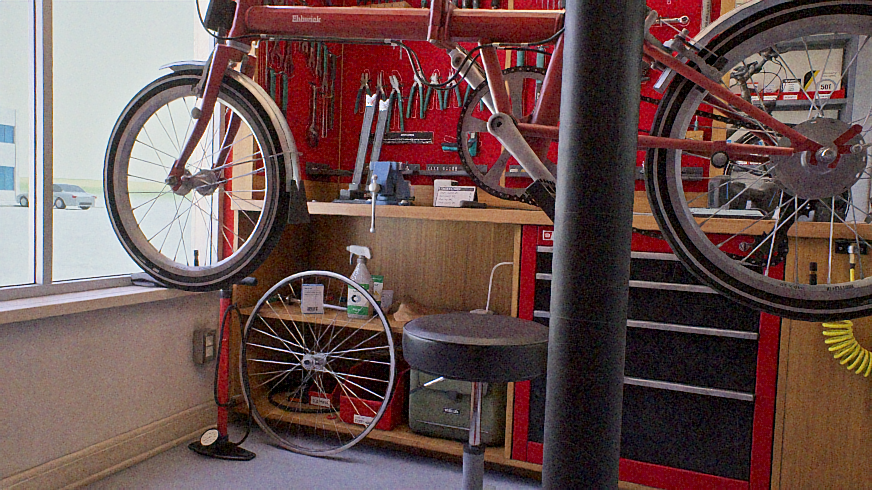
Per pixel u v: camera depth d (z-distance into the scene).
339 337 2.784
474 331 1.419
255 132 1.164
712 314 1.784
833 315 0.822
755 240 0.904
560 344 0.531
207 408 2.407
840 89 4.650
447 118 2.674
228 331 2.181
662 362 1.839
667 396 1.838
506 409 2.122
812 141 0.773
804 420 1.701
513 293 1.989
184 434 2.302
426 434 2.190
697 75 0.836
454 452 2.086
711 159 0.806
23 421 1.764
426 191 2.719
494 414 2.082
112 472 2.013
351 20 1.068
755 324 1.744
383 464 2.159
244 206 2.345
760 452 1.745
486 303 2.521
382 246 2.687
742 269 0.864
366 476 2.060
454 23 0.999
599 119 0.508
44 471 1.819
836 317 0.823
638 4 0.509
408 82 2.735
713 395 1.771
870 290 0.808
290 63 2.485
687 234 0.886
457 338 1.369
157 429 2.185
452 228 2.563
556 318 0.536
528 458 1.994
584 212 0.515
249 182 2.332
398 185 2.178
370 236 2.707
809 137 0.810
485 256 2.515
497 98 0.982
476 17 0.987
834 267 1.661
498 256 2.494
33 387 1.784
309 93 2.636
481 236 2.518
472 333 1.400
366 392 2.463
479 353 1.344
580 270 0.518
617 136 0.509
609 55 0.504
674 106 0.885
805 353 1.693
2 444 1.715
